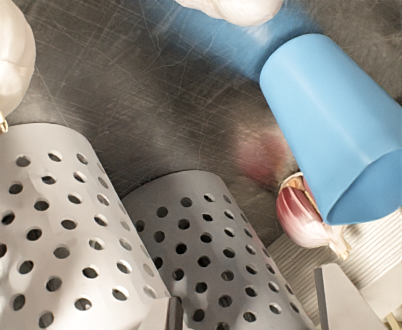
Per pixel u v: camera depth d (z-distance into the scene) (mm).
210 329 436
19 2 341
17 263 351
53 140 401
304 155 418
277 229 635
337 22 453
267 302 448
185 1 342
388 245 585
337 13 447
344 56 437
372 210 442
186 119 462
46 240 357
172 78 427
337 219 423
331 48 438
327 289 172
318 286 175
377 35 482
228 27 414
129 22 379
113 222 380
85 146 419
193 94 446
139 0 371
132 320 339
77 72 390
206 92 450
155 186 493
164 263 465
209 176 512
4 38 300
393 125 397
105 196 394
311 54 430
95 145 443
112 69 400
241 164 530
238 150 514
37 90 388
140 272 365
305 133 417
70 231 362
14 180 377
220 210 489
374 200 446
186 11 391
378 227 592
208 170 517
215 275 454
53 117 409
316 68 423
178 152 485
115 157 460
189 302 448
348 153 392
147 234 478
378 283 594
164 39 400
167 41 402
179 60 418
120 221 392
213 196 497
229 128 489
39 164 385
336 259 609
